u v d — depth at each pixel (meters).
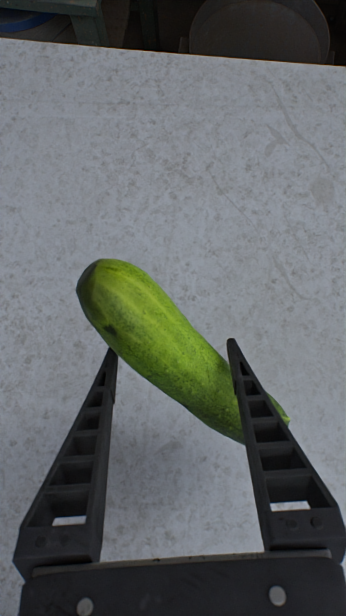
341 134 0.388
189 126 0.395
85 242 0.378
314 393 0.348
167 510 0.336
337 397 0.347
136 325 0.241
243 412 0.230
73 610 0.161
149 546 0.332
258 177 0.383
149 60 0.409
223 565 0.169
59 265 0.376
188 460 0.342
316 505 0.200
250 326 0.360
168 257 0.373
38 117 0.402
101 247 0.377
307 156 0.385
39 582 0.171
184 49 0.969
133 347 0.246
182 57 0.408
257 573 0.166
